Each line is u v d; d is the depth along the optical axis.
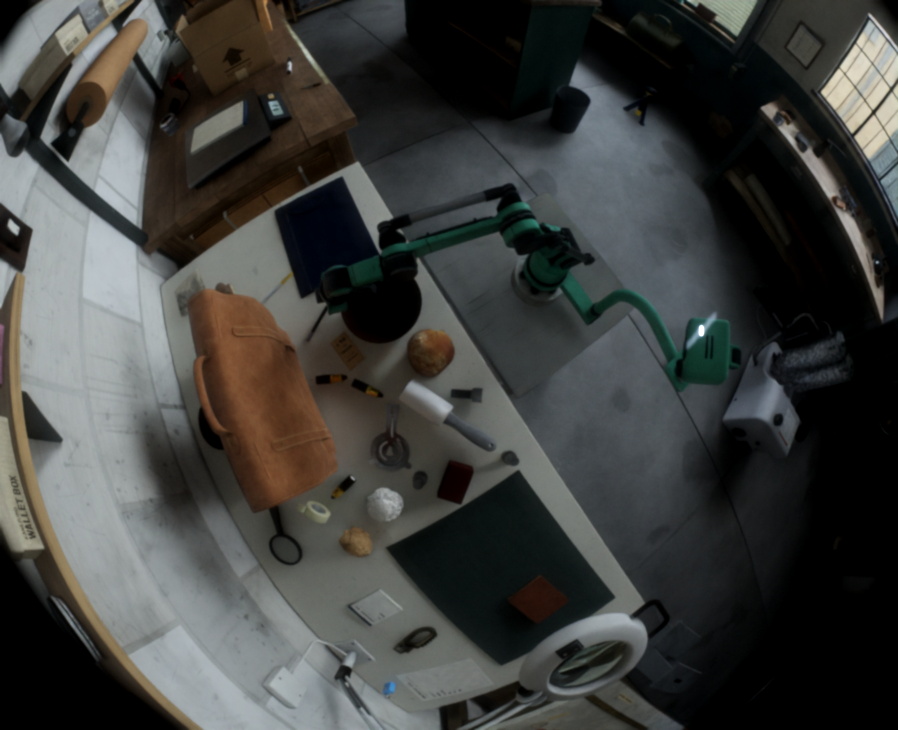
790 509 1.088
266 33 1.085
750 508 1.153
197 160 0.708
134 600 0.127
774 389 1.099
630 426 1.377
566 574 0.514
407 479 0.594
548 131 2.000
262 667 0.220
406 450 0.614
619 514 1.221
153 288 0.675
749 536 1.075
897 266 0.675
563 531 0.554
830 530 0.868
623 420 1.387
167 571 0.245
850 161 0.900
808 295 1.413
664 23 1.778
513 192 0.470
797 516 1.048
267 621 0.352
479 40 1.718
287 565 0.497
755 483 1.212
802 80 0.979
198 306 0.422
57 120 0.255
